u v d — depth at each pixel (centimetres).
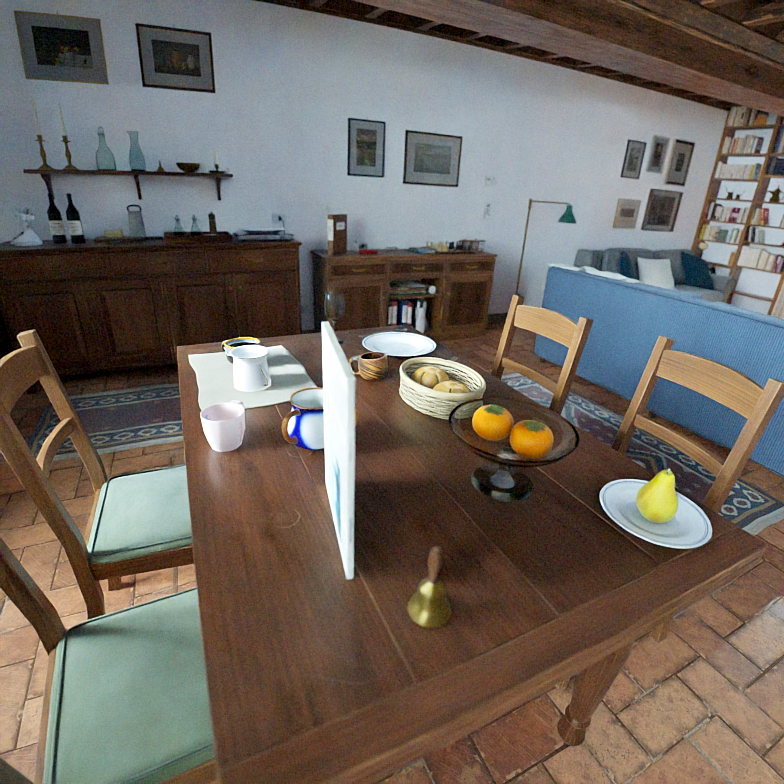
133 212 288.6
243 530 72.0
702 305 245.2
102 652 82.5
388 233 391.0
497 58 368.7
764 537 186.4
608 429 271.0
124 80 271.1
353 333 172.1
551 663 53.3
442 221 408.9
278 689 49.0
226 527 72.4
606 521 78.2
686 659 133.8
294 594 61.1
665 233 547.5
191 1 268.9
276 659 52.3
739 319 227.5
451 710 47.8
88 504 186.8
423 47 340.3
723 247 561.8
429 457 94.7
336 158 347.1
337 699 48.4
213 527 72.3
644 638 140.6
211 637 54.4
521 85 387.8
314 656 52.9
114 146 283.0
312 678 50.4
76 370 285.0
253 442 96.8
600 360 312.9
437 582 57.1
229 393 118.1
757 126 486.8
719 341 237.9
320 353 150.0
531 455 77.3
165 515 119.2
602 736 113.0
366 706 48.0
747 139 499.8
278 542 70.0
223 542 69.3
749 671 129.9
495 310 477.9
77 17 247.2
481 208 420.9
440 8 193.2
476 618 58.9
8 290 251.6
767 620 147.1
